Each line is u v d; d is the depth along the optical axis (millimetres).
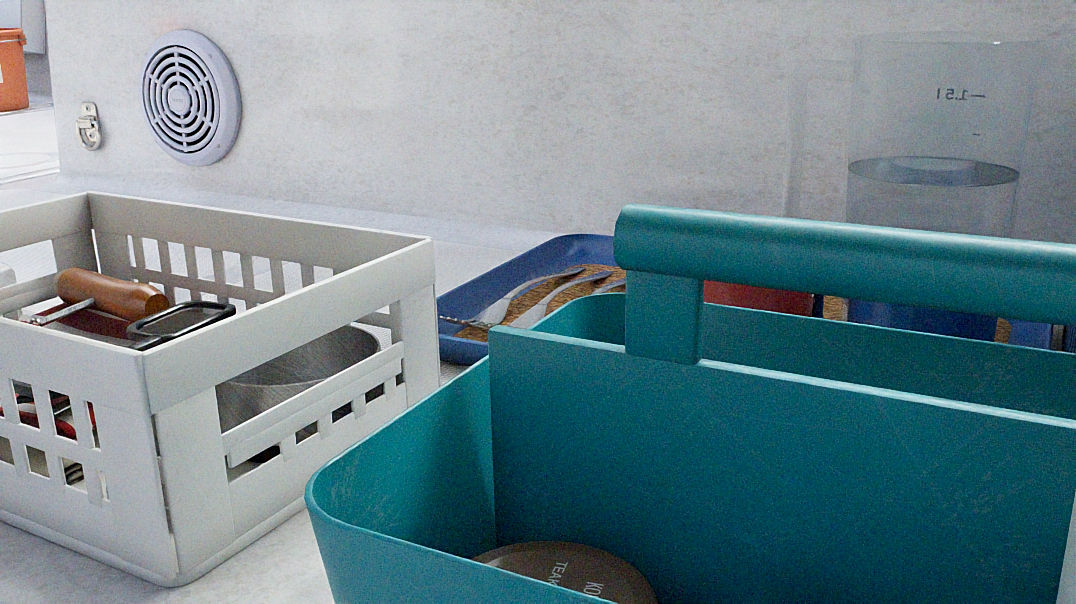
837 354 444
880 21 757
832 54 780
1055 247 282
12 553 446
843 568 342
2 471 459
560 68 899
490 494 414
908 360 430
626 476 373
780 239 312
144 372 383
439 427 379
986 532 314
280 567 431
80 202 676
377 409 519
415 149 1001
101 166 1244
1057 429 295
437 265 875
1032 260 281
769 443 341
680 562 373
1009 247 286
